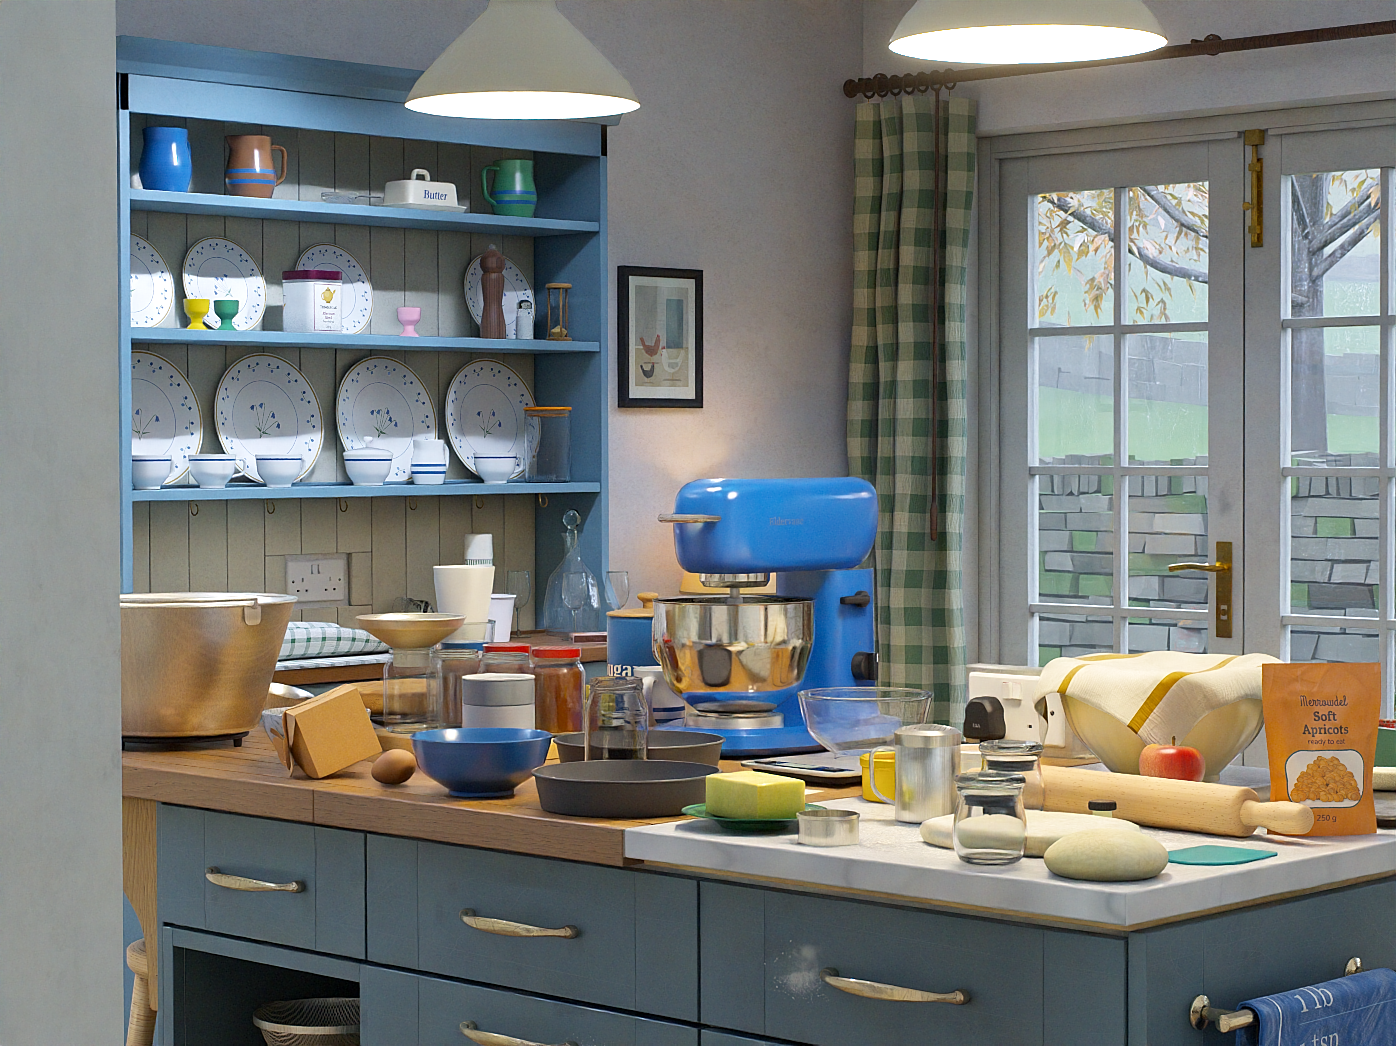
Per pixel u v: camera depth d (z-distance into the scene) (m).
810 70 7.012
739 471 6.853
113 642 1.764
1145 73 6.574
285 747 3.378
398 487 5.806
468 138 5.921
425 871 3.204
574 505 6.269
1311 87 6.276
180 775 3.469
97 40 1.749
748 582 3.633
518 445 6.274
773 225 6.926
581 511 6.255
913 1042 2.724
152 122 5.610
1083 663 3.304
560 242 6.283
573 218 6.253
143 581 5.611
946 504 6.928
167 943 3.544
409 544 6.096
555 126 6.096
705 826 2.960
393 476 5.998
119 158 5.311
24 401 1.716
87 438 1.748
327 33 5.941
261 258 5.804
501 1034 3.123
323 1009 3.628
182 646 3.636
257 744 3.777
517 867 3.099
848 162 7.119
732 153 6.819
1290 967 2.710
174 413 5.637
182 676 3.648
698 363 6.720
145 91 5.348
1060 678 3.288
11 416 1.710
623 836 2.951
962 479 6.868
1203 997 2.600
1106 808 2.915
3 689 1.709
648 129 6.616
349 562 5.990
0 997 1.711
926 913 2.710
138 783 3.528
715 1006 2.901
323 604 5.956
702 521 3.569
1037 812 2.891
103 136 1.753
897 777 2.988
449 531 6.175
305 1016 3.618
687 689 3.616
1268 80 6.350
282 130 5.837
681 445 6.710
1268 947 2.683
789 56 6.957
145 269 5.587
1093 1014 2.579
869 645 3.794
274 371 5.821
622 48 6.552
